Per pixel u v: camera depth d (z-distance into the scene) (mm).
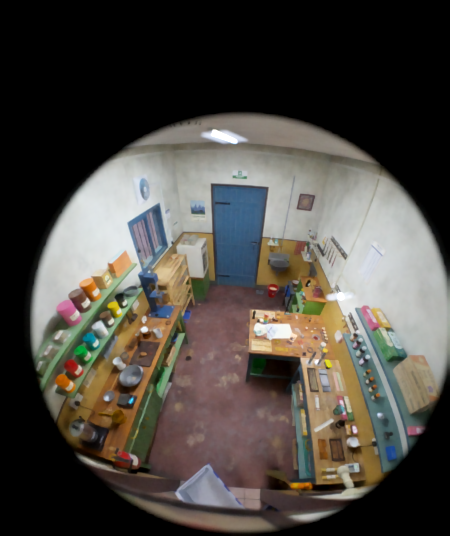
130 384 1651
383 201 1384
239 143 2421
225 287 4336
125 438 1400
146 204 2113
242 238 3553
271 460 2044
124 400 1594
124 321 1996
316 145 1238
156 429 2202
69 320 1105
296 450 2090
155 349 2014
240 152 2506
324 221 2759
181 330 3103
